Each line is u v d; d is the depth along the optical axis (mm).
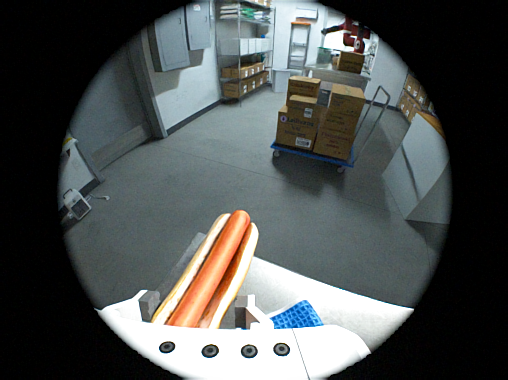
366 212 1490
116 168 1892
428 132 1184
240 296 129
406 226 1376
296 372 58
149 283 1040
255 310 112
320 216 1456
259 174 1839
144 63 1710
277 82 3904
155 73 1904
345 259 1184
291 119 1743
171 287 274
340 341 72
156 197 1578
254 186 1706
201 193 1625
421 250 1204
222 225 161
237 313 116
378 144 2395
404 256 1180
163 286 275
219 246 142
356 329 231
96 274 1039
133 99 1950
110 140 1848
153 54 1731
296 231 1349
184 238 1287
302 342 74
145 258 1159
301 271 1128
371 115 3261
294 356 67
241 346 73
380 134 2645
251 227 155
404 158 1504
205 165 1937
